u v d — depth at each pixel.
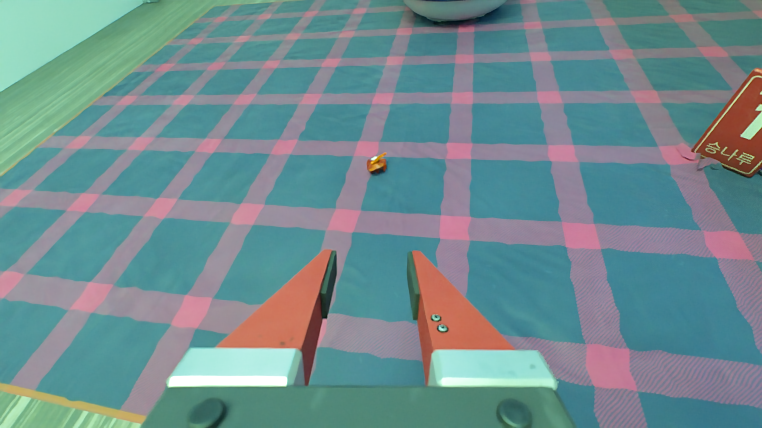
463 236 0.267
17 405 0.223
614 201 0.272
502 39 0.471
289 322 0.100
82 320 0.258
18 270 0.299
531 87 0.388
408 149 0.343
